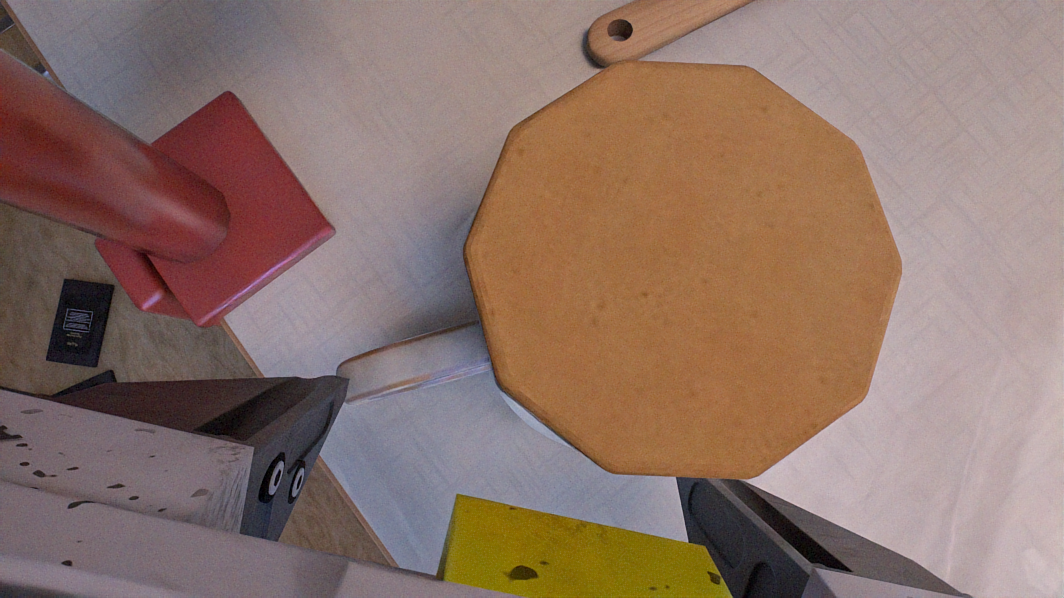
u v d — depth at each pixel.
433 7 0.207
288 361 0.190
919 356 0.191
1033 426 0.188
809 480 0.186
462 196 0.198
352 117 0.202
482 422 0.188
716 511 0.128
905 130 0.201
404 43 0.205
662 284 0.098
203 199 0.172
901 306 0.193
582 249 0.099
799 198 0.100
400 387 0.144
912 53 0.205
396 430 0.188
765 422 0.095
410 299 0.193
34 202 0.124
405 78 0.204
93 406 0.088
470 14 0.207
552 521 0.063
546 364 0.096
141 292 0.185
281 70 0.204
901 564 0.107
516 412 0.184
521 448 0.187
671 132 0.102
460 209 0.197
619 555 0.060
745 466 0.094
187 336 0.952
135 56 0.205
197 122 0.193
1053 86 0.204
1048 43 0.206
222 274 0.186
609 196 0.100
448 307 0.193
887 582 0.092
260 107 0.202
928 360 0.191
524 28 0.206
